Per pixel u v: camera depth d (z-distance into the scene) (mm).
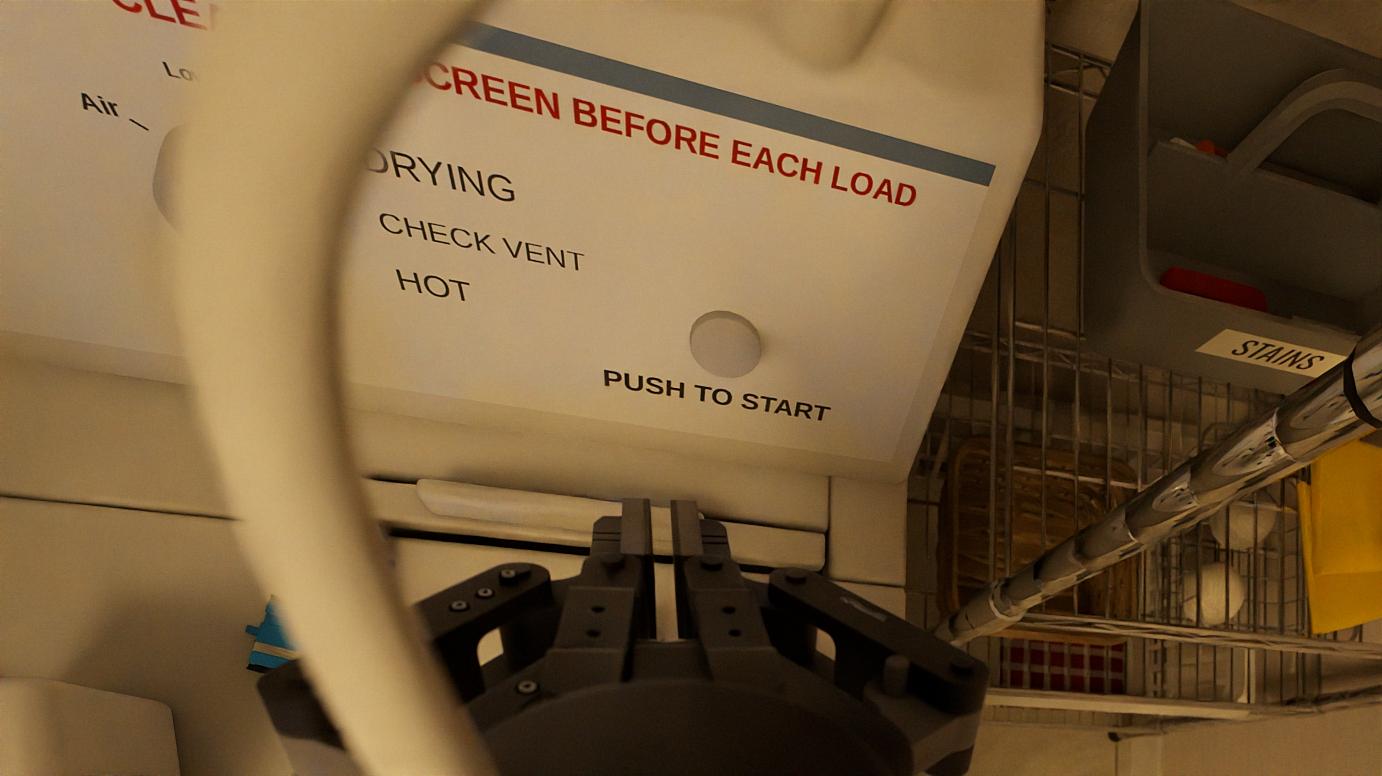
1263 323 513
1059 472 563
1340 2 557
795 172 291
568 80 260
